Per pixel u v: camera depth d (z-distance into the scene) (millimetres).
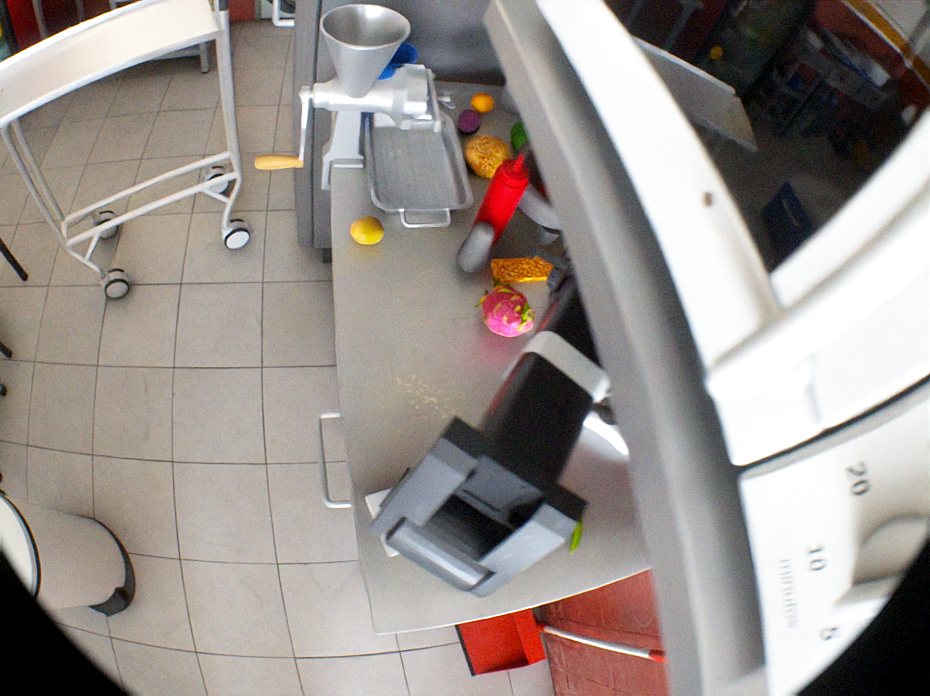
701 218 181
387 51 672
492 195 776
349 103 776
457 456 226
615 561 624
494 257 871
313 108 1178
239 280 1659
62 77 829
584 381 285
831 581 98
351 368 703
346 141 864
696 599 140
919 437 81
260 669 974
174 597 1022
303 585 1177
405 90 768
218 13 1129
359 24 729
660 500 171
